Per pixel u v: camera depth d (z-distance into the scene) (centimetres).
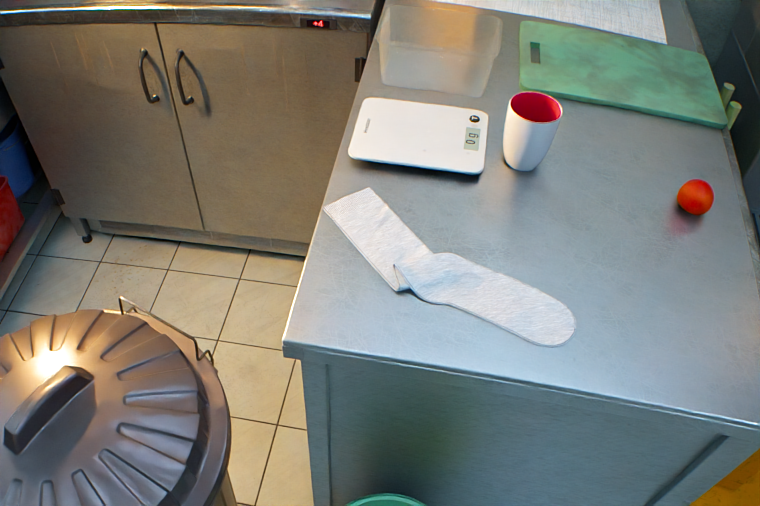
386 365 83.4
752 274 85.6
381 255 89.2
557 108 88.9
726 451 82.2
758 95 129.8
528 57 109.0
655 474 94.8
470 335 82.6
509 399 86.5
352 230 91.6
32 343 100.8
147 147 165.3
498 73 108.7
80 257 208.3
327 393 94.3
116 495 88.9
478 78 108.1
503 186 94.9
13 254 187.8
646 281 85.5
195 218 186.6
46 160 176.3
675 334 81.3
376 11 126.4
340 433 106.9
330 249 90.4
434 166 94.9
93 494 88.9
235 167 165.7
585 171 96.0
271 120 149.8
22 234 191.5
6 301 201.7
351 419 101.8
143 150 166.5
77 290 201.7
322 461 115.4
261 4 123.5
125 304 197.8
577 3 120.5
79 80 148.9
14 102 158.4
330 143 152.3
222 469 98.0
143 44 136.8
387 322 84.1
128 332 101.9
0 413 93.4
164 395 96.2
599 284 85.5
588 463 96.8
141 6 127.1
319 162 158.4
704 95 103.6
